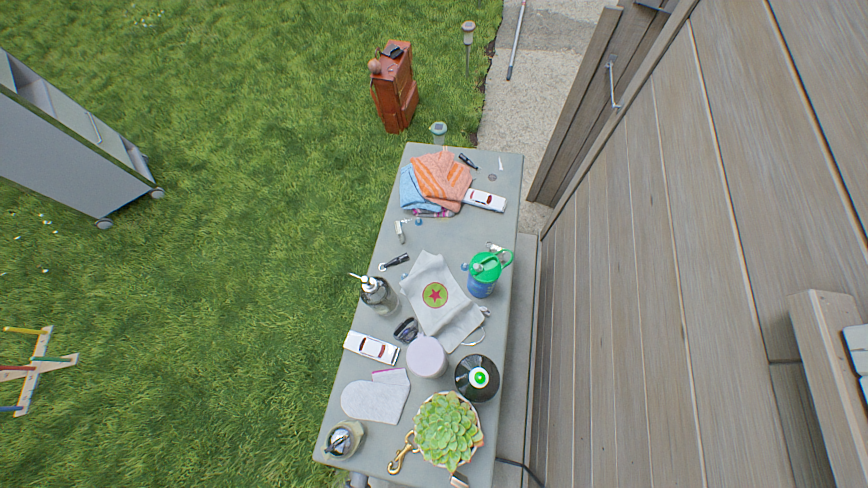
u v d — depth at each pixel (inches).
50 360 56.53
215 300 63.67
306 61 92.93
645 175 26.48
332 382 55.53
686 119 22.10
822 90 13.15
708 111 20.05
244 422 53.77
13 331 57.80
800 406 12.09
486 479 24.74
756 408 13.82
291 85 88.97
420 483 24.92
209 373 57.01
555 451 37.46
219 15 108.56
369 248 64.38
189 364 58.58
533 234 64.81
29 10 116.06
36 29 111.01
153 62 99.58
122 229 70.71
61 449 53.93
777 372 13.15
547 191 61.97
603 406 27.56
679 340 19.28
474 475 24.91
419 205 33.71
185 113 87.06
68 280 67.61
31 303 65.77
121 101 92.46
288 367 57.13
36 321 63.66
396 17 99.89
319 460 26.10
